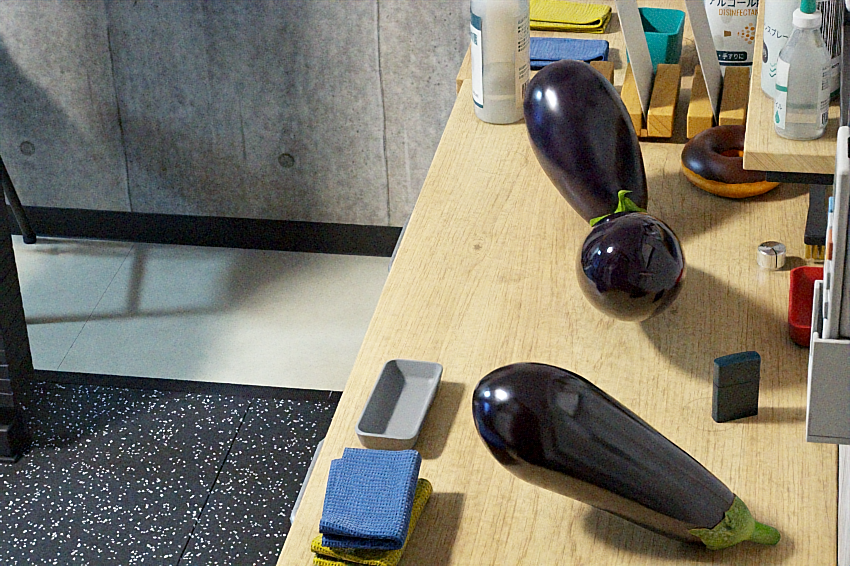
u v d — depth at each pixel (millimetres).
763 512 1467
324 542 1413
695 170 1878
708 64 1977
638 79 1972
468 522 1471
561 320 1706
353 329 3305
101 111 3465
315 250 3528
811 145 1577
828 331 1117
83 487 2956
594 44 2234
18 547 2838
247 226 3530
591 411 1396
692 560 1423
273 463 2989
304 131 3412
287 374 3196
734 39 2145
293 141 3426
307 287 3427
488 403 1407
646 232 1565
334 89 3359
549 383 1401
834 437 1145
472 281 1768
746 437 1549
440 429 1574
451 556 1437
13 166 3558
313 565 1435
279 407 3116
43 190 3572
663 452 1405
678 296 1733
